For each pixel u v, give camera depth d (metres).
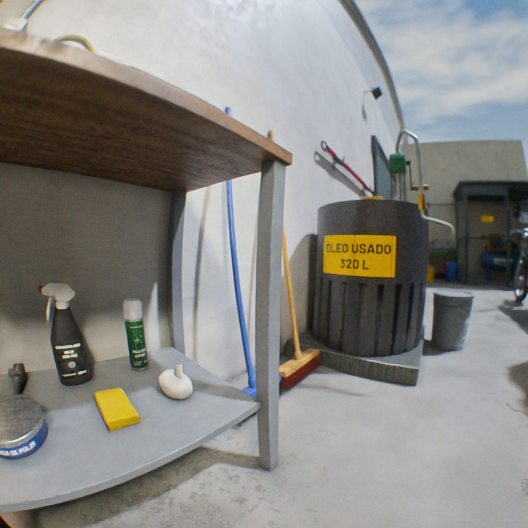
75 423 0.215
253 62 1.009
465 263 4.239
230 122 0.334
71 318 0.353
